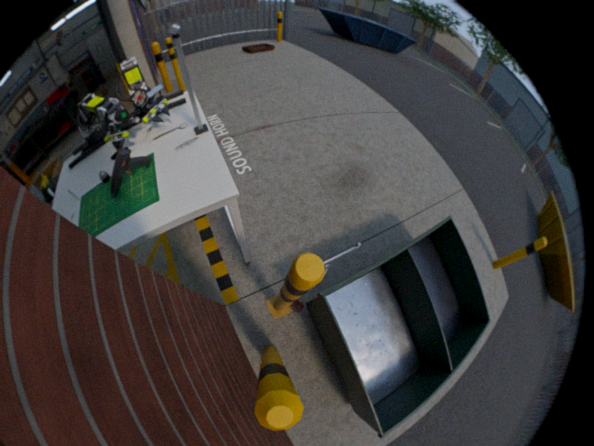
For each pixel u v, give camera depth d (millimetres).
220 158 727
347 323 1194
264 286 1432
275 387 431
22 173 1695
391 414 822
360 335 1170
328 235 1537
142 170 723
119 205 676
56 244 160
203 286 1431
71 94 1669
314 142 1826
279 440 820
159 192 688
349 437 1092
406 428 1064
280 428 359
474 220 1629
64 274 165
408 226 1571
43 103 1279
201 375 461
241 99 2078
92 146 771
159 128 808
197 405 351
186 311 590
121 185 705
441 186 1739
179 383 338
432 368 965
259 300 1405
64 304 151
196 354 504
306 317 1371
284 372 604
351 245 1515
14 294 78
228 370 718
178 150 750
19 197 94
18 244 93
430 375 915
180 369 374
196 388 394
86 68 2080
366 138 1883
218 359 672
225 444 342
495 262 1411
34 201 122
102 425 116
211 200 672
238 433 447
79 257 205
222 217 1581
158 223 651
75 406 99
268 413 361
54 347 111
